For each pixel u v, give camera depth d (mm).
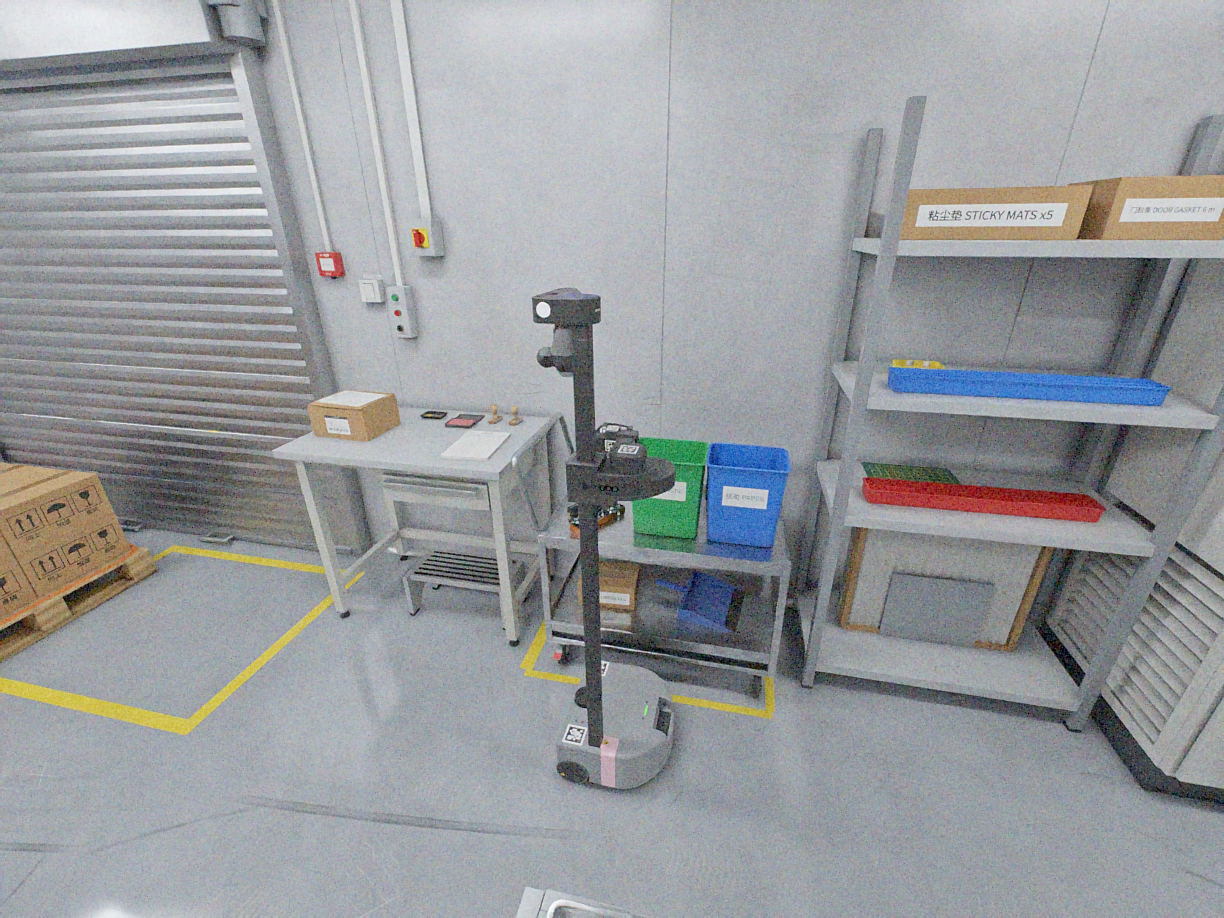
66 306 2457
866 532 1811
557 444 2237
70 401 2688
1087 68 1422
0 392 2774
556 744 1511
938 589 1830
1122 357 1623
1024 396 1409
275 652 2041
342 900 1287
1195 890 1301
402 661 1998
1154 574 1456
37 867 1355
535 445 2176
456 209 1936
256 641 2097
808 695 1847
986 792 1528
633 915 497
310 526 2648
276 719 1763
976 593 1806
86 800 1514
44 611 2116
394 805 1498
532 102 1743
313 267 2155
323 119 1911
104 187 2187
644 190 1775
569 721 1569
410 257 2048
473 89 1766
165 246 2226
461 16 1689
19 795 1528
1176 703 1460
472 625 2178
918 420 1880
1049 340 1694
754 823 1450
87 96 2051
